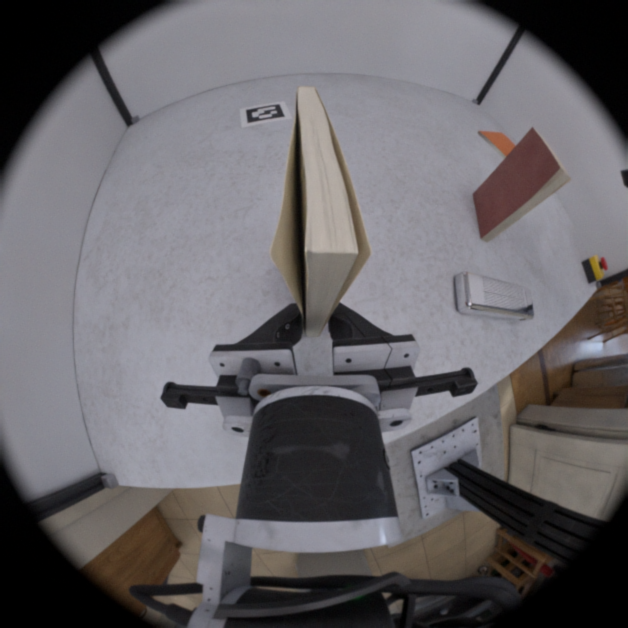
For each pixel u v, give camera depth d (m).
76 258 0.210
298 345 0.221
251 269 0.234
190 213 0.245
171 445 0.184
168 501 0.706
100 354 0.194
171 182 0.256
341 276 0.065
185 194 0.252
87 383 0.183
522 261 0.280
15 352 0.075
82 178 0.194
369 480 0.050
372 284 0.242
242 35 0.204
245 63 0.297
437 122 0.356
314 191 0.054
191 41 0.165
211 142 0.280
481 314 0.238
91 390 0.182
